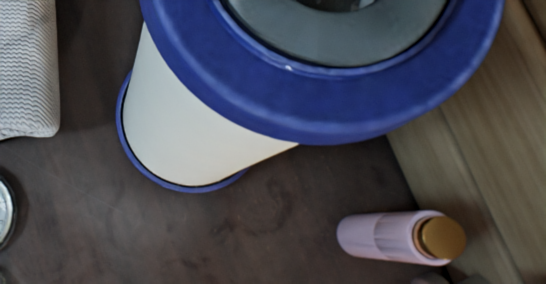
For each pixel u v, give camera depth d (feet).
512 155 0.872
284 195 1.207
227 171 0.925
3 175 1.230
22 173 1.230
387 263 1.172
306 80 0.460
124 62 1.280
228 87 0.460
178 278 1.175
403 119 0.452
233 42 0.468
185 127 0.701
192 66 0.466
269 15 0.456
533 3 0.792
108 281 1.177
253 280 1.171
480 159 0.944
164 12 0.475
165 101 0.687
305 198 1.205
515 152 0.864
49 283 1.179
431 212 0.924
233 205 1.205
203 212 1.203
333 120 0.452
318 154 1.225
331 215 1.196
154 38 0.506
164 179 1.171
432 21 0.451
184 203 1.208
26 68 1.104
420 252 0.909
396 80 0.458
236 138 0.628
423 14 0.453
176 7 0.476
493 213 0.955
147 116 0.848
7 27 1.120
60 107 1.261
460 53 0.462
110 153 1.236
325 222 1.193
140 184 1.219
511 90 0.834
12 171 1.232
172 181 1.159
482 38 0.464
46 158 1.236
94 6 1.312
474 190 0.990
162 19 0.475
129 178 1.223
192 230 1.196
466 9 0.470
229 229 1.194
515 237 0.922
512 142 0.864
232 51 0.467
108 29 1.298
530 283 0.922
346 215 1.195
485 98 0.889
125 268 1.182
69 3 1.315
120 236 1.196
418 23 0.452
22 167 1.233
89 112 1.257
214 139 0.673
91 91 1.267
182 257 1.184
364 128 0.451
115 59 1.282
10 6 1.130
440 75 0.458
